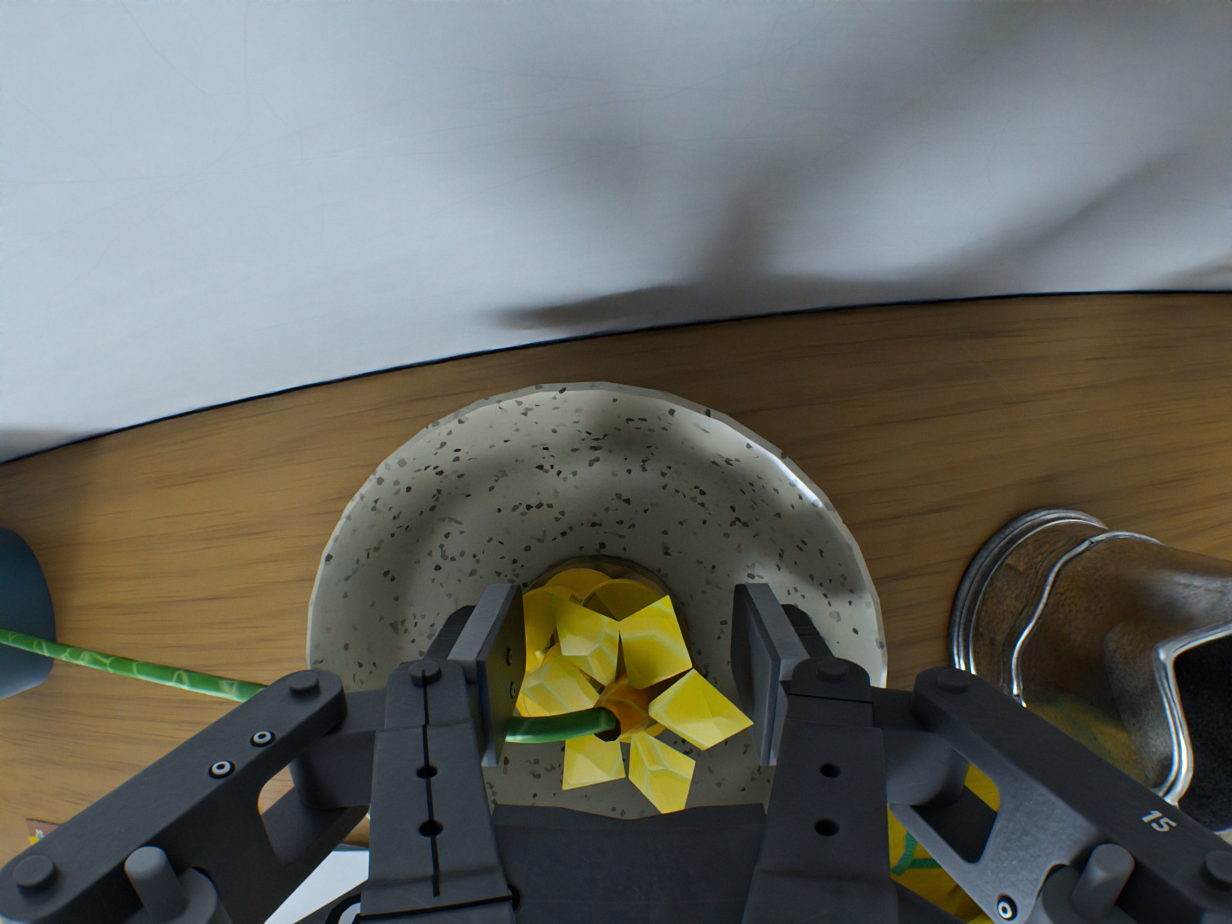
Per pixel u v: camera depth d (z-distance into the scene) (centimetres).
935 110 6.0
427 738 6.6
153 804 5.4
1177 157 6.4
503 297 12.2
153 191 5.2
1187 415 15.7
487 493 15.3
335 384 17.5
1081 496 16.1
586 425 13.4
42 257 5.6
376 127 5.3
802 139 6.7
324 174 6.0
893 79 5.3
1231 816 8.1
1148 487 15.9
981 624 15.1
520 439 13.7
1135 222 9.5
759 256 11.5
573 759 13.0
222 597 17.9
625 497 15.6
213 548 17.9
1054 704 11.6
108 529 18.2
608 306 14.2
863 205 9.0
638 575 15.1
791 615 12.1
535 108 5.6
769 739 9.9
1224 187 7.2
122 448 18.1
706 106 5.9
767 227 9.9
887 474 16.5
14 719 19.1
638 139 6.5
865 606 12.1
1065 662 11.4
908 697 8.9
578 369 16.9
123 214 5.5
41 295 6.6
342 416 17.4
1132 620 9.9
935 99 5.7
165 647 18.2
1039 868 5.6
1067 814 5.4
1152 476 15.9
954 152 7.0
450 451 13.2
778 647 10.0
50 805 19.2
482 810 5.5
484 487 15.1
